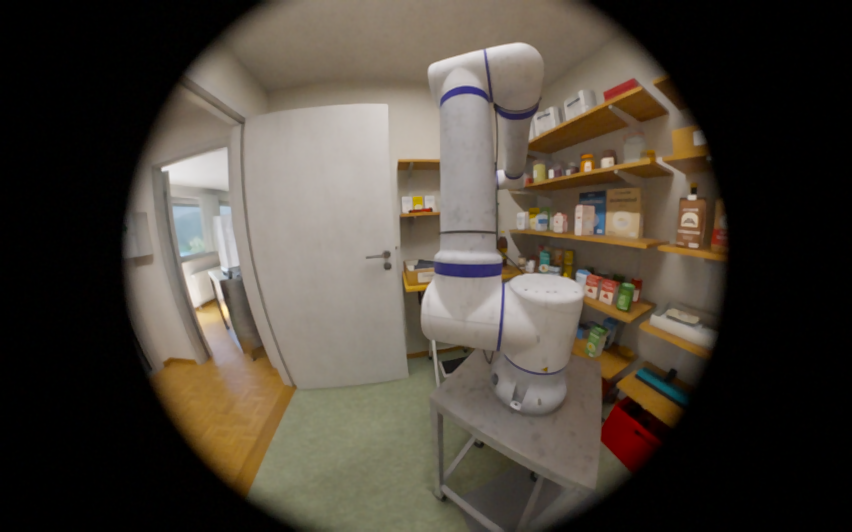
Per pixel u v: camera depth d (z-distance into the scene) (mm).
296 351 1111
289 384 1184
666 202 591
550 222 1301
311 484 564
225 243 2211
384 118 987
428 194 1373
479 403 364
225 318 1540
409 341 1571
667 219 598
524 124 464
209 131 920
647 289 719
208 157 1592
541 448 238
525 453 237
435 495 554
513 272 1227
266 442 722
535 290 315
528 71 296
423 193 1365
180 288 1126
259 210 913
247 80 741
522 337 311
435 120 1274
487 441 291
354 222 1065
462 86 339
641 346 726
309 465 656
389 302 1203
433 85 376
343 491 560
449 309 369
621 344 851
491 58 305
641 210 658
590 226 880
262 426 815
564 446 229
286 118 850
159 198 914
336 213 1031
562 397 308
